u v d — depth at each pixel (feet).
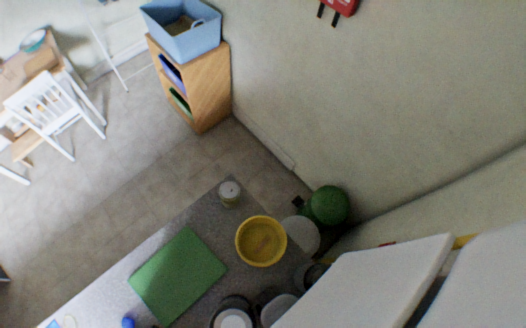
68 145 5.940
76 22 5.199
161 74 5.801
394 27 2.006
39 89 3.681
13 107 3.431
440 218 2.123
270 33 3.500
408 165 2.979
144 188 5.624
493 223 1.306
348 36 2.510
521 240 0.165
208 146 6.229
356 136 3.506
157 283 2.167
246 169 6.034
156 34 4.144
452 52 1.695
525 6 0.976
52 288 4.330
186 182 5.777
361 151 3.619
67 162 5.722
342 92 3.178
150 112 6.566
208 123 6.203
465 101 1.855
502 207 1.321
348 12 2.166
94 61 6.561
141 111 6.564
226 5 3.808
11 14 3.663
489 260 0.192
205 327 2.060
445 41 1.687
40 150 5.796
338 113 3.515
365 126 3.228
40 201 5.179
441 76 1.925
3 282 4.120
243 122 6.479
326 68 3.121
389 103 2.659
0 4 3.291
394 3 1.837
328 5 2.285
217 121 6.458
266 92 4.739
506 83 1.426
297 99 4.102
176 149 6.130
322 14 2.568
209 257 2.327
